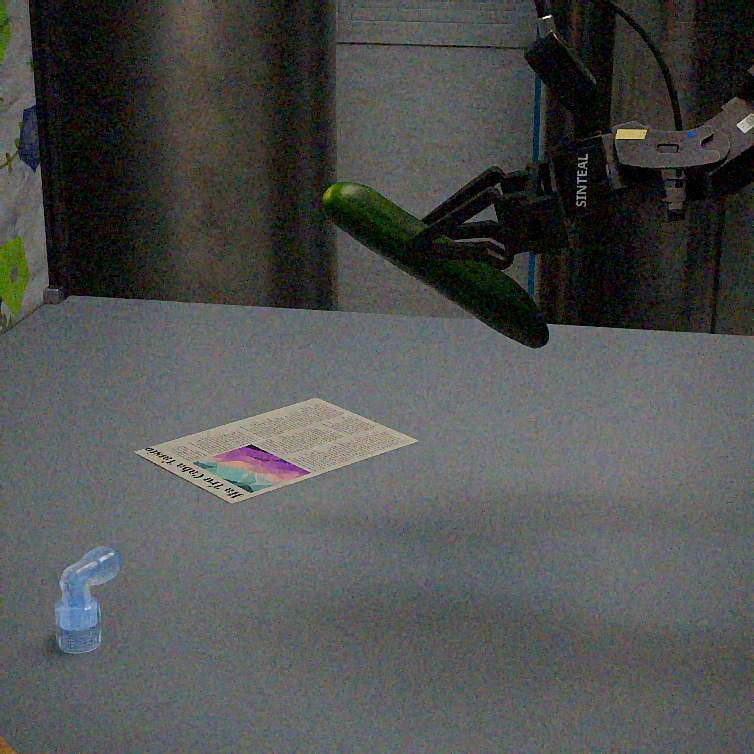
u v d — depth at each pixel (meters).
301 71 2.250
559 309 2.212
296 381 1.580
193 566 1.194
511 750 0.960
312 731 0.980
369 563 1.198
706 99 2.015
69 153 2.223
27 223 1.769
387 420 1.479
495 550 1.219
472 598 1.145
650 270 2.102
